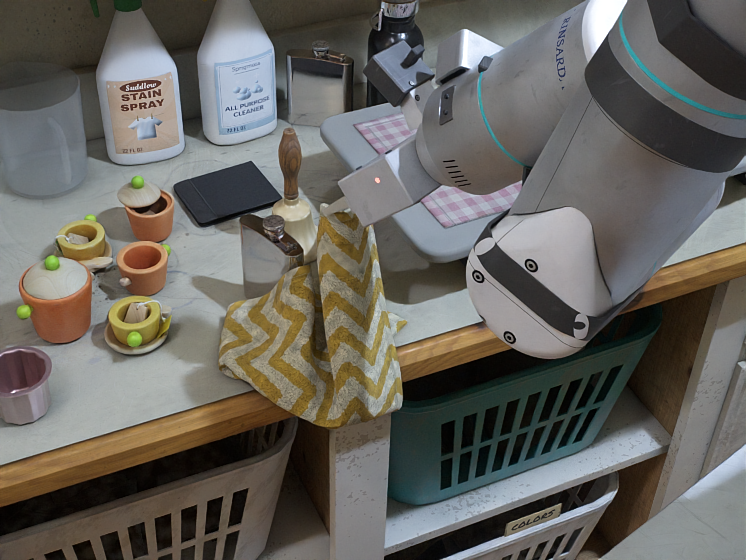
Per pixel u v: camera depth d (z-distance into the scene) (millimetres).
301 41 1511
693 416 1561
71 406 1101
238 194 1363
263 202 1352
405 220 1207
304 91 1471
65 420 1086
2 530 1371
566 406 1625
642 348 1481
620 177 637
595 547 1923
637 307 1284
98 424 1083
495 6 1613
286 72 1463
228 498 1307
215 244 1304
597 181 648
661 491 1673
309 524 1518
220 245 1302
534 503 1869
